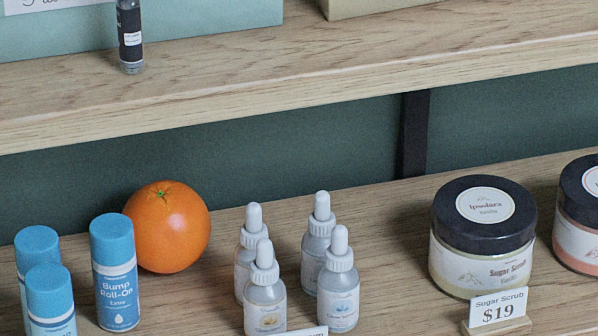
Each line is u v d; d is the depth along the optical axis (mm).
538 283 1378
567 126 1540
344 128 1468
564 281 1380
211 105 1097
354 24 1156
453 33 1147
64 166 1408
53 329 1238
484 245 1317
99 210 1446
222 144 1441
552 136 1542
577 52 1158
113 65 1112
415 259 1403
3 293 1363
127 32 1081
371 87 1125
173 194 1349
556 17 1166
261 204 1464
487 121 1510
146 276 1383
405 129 1468
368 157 1495
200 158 1443
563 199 1365
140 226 1341
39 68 1109
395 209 1459
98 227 1278
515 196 1356
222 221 1444
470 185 1368
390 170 1511
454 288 1352
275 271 1277
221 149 1444
